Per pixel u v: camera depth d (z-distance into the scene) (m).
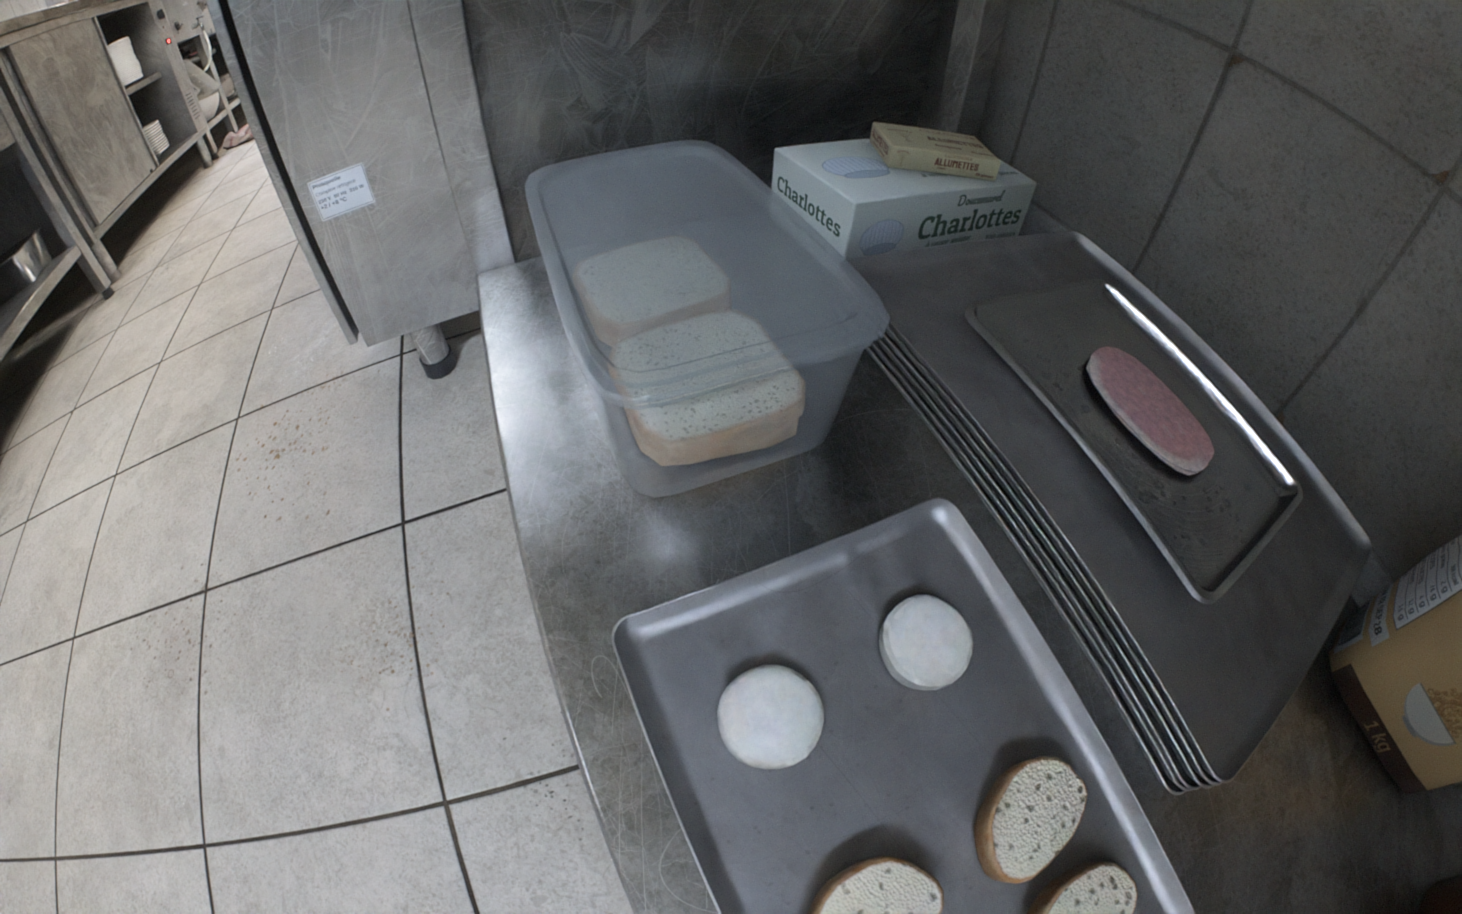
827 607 0.271
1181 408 0.308
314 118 0.349
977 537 0.284
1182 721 0.184
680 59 0.458
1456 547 0.145
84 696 0.354
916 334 0.348
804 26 0.467
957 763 0.221
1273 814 0.179
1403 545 0.224
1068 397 0.314
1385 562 0.241
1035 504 0.265
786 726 0.223
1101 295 0.390
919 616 0.253
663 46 0.442
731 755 0.226
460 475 0.583
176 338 0.766
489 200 0.405
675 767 0.221
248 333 0.757
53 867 0.221
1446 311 0.163
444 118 0.335
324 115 0.352
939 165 0.427
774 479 0.320
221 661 0.421
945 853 0.196
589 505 0.306
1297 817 0.173
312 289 0.827
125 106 0.901
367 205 0.438
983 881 0.186
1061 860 0.187
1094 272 0.424
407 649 0.459
